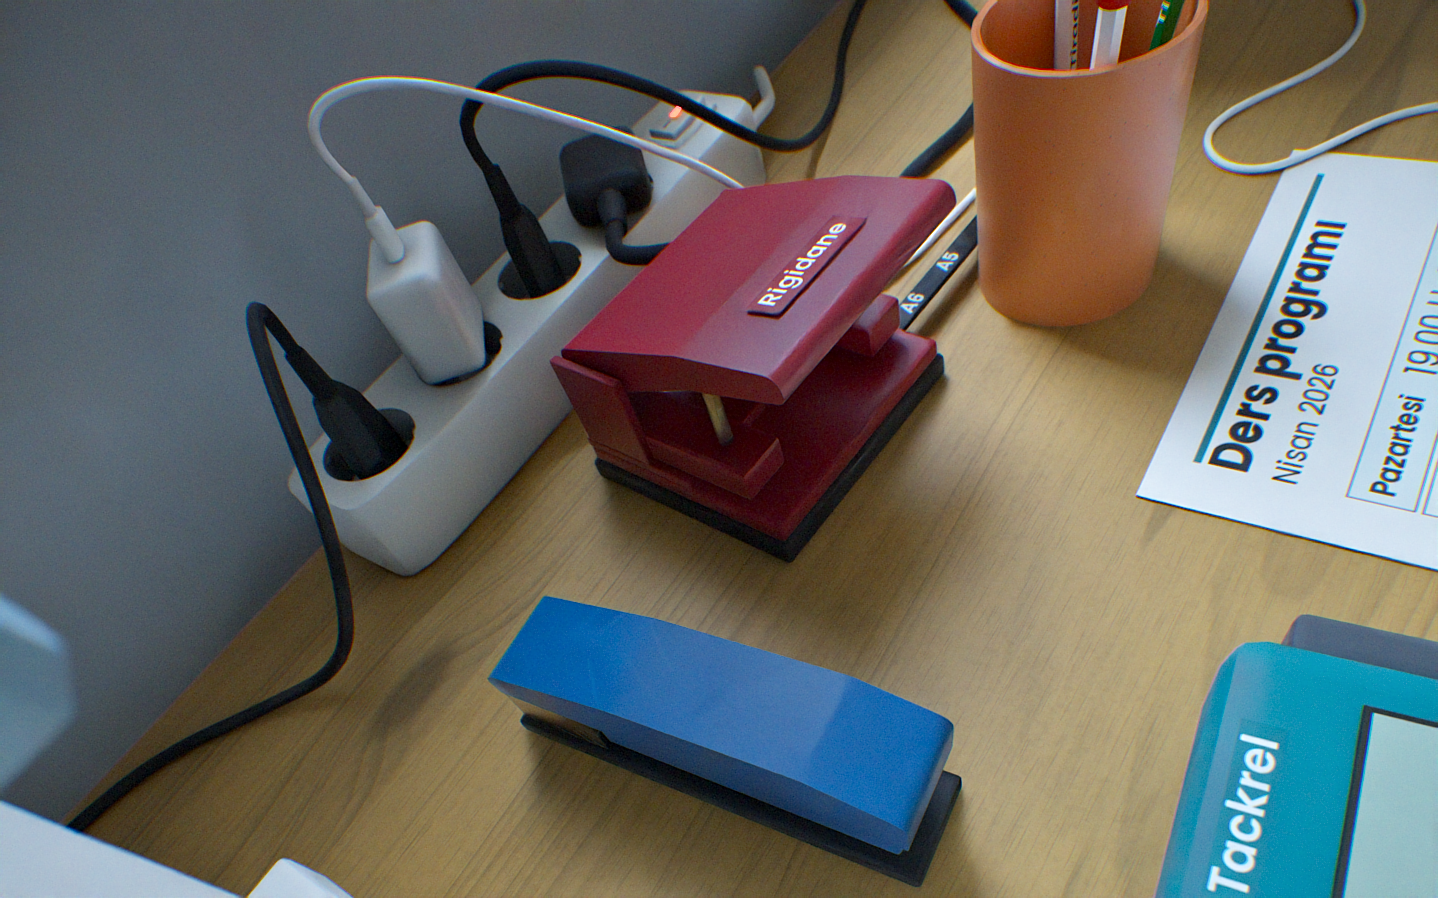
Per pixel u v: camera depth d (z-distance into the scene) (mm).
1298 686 221
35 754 366
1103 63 280
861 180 300
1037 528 315
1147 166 309
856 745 230
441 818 305
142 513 365
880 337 340
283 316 382
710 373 271
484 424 357
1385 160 372
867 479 343
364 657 349
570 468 380
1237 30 442
